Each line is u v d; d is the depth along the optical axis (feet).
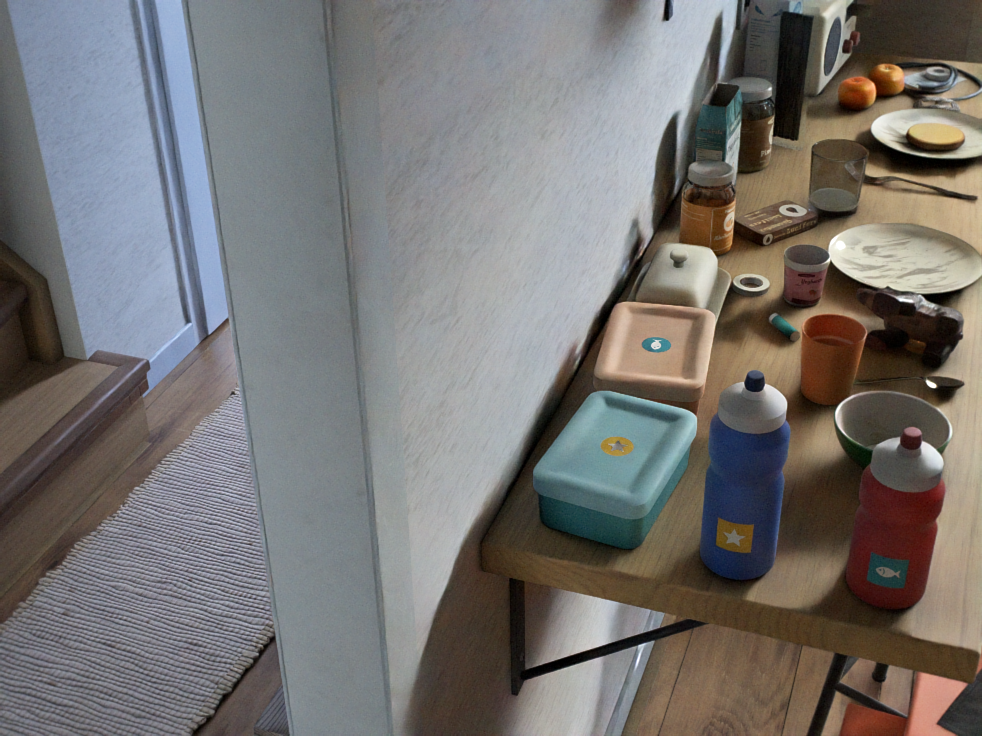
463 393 3.992
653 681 7.913
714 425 4.014
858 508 4.077
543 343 4.750
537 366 4.727
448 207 3.602
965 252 5.907
